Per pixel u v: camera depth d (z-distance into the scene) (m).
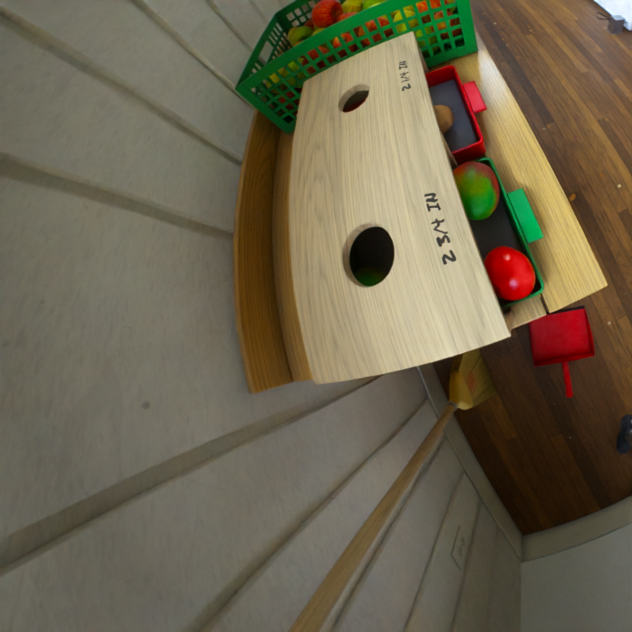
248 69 0.332
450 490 0.454
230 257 0.271
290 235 0.239
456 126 0.439
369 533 0.102
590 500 0.588
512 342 0.918
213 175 0.271
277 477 0.139
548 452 0.714
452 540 0.293
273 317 0.298
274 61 0.313
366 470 0.291
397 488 0.184
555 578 0.290
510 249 0.296
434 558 0.216
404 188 0.260
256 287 0.288
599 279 0.345
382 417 0.454
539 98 1.392
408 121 0.295
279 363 0.260
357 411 0.393
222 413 0.132
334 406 0.342
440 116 0.391
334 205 0.253
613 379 0.837
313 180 0.267
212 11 0.251
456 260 0.230
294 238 0.237
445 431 0.659
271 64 0.313
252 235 0.319
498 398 0.823
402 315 0.209
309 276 0.220
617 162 1.224
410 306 0.212
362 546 0.085
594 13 1.785
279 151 0.453
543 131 1.301
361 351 0.193
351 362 0.187
